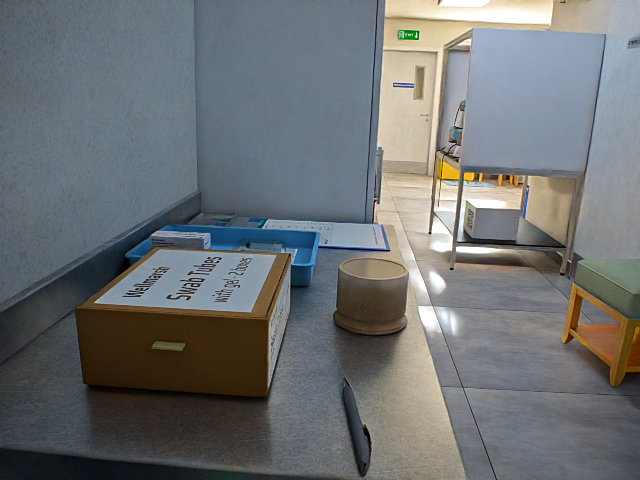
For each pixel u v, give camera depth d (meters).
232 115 1.240
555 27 4.330
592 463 1.750
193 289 0.550
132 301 0.511
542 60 3.370
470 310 3.073
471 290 3.408
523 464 1.742
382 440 0.452
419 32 8.181
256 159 1.265
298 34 1.180
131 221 0.909
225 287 0.560
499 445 1.841
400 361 0.594
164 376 0.506
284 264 0.647
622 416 2.031
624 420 2.004
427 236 4.761
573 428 1.948
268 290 0.557
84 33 0.709
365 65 1.189
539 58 3.368
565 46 3.338
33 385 0.511
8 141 0.563
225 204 1.300
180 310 0.496
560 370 2.391
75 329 0.639
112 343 0.499
